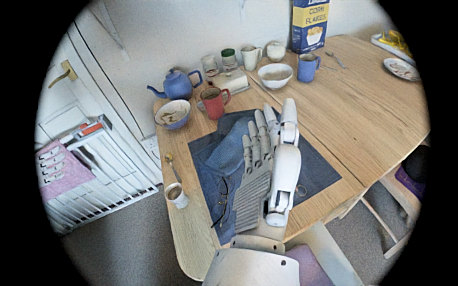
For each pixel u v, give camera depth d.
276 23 0.891
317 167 0.473
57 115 0.795
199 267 0.364
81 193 1.172
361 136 0.513
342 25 1.052
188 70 0.874
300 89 0.716
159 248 1.094
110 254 1.099
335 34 1.080
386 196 1.049
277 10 0.846
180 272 0.984
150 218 1.243
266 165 0.198
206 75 0.815
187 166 0.553
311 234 0.619
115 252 1.105
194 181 0.513
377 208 1.017
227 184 0.486
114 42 0.662
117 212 1.313
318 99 0.657
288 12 0.873
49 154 0.370
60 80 0.701
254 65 0.863
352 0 0.950
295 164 0.128
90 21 0.570
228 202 0.452
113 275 1.002
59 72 0.678
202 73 0.913
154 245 1.111
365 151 0.477
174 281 0.954
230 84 0.739
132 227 1.215
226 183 0.489
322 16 0.821
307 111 0.624
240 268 0.124
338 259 0.548
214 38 0.824
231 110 0.701
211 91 0.666
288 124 0.143
